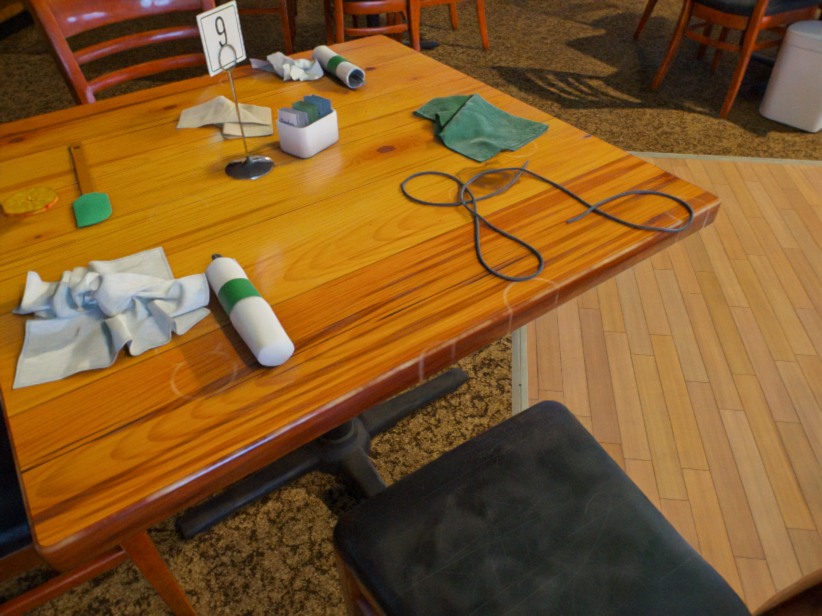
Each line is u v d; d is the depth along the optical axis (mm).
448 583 723
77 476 519
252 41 3643
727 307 1794
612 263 750
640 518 784
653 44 3519
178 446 542
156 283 672
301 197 857
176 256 756
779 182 2332
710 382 1576
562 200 843
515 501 803
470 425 1482
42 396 587
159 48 3577
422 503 803
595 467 842
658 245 798
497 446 871
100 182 897
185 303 662
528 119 1020
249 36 3715
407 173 904
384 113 1065
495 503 801
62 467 526
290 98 1120
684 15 2767
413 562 743
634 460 1401
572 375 1601
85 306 672
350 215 821
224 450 538
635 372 1605
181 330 653
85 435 552
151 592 1186
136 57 3467
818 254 1984
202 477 526
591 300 1825
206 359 622
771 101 2700
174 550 1250
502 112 1043
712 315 1768
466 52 3448
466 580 725
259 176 899
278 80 1187
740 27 2573
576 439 878
